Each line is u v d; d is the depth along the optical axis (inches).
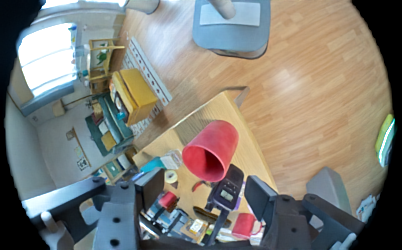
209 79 37.37
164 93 50.85
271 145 34.98
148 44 43.53
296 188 34.14
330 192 14.66
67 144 56.71
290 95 25.73
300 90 23.37
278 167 36.28
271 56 24.24
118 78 40.23
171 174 16.84
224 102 8.20
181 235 77.03
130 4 22.59
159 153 17.02
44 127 37.01
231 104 8.04
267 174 8.63
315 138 24.64
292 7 12.69
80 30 25.49
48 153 35.89
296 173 32.42
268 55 24.57
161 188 3.15
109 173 80.11
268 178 8.71
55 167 38.52
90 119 78.55
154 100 49.90
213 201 6.74
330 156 21.79
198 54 35.11
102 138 80.78
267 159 37.80
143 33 41.98
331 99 17.67
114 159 89.73
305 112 24.59
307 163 28.59
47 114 38.73
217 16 17.16
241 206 12.64
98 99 74.38
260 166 8.72
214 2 10.84
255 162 8.84
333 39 9.61
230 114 8.35
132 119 48.25
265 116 32.57
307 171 29.26
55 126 49.06
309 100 22.64
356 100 10.50
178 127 11.95
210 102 8.80
